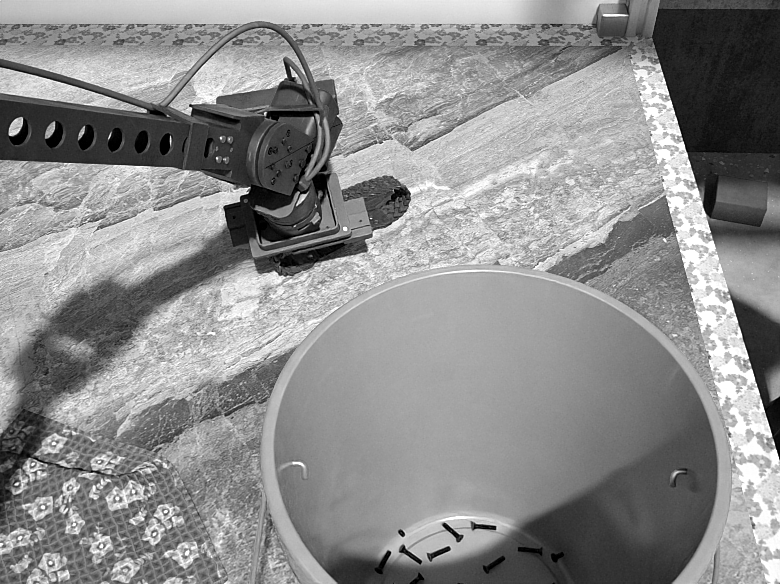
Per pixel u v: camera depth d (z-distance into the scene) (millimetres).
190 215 1021
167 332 895
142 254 978
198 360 868
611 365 560
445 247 971
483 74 1211
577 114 1139
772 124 2371
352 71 1226
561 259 953
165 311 916
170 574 709
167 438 805
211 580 704
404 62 1238
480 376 624
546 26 1302
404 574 700
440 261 956
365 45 1279
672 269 937
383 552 714
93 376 858
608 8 1263
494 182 1047
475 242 975
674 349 509
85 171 1085
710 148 2445
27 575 702
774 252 2170
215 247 982
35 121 468
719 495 442
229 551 724
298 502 514
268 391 839
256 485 767
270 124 696
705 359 851
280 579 706
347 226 875
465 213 1010
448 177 1056
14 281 954
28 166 1096
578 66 1218
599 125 1121
